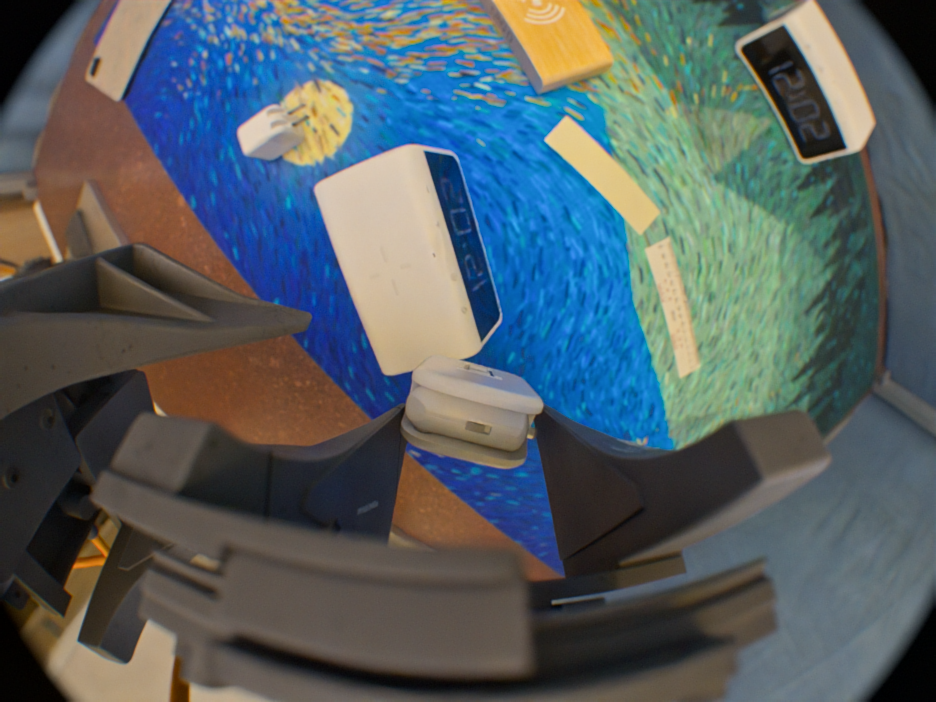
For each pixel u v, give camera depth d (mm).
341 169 241
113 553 52
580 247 266
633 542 55
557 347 306
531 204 252
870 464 267
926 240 131
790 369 307
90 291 52
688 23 158
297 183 245
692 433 350
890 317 253
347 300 292
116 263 62
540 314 293
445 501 405
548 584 59
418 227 191
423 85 210
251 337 81
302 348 316
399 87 210
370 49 193
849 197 200
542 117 219
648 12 160
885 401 290
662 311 286
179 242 265
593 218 254
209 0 140
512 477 381
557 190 246
